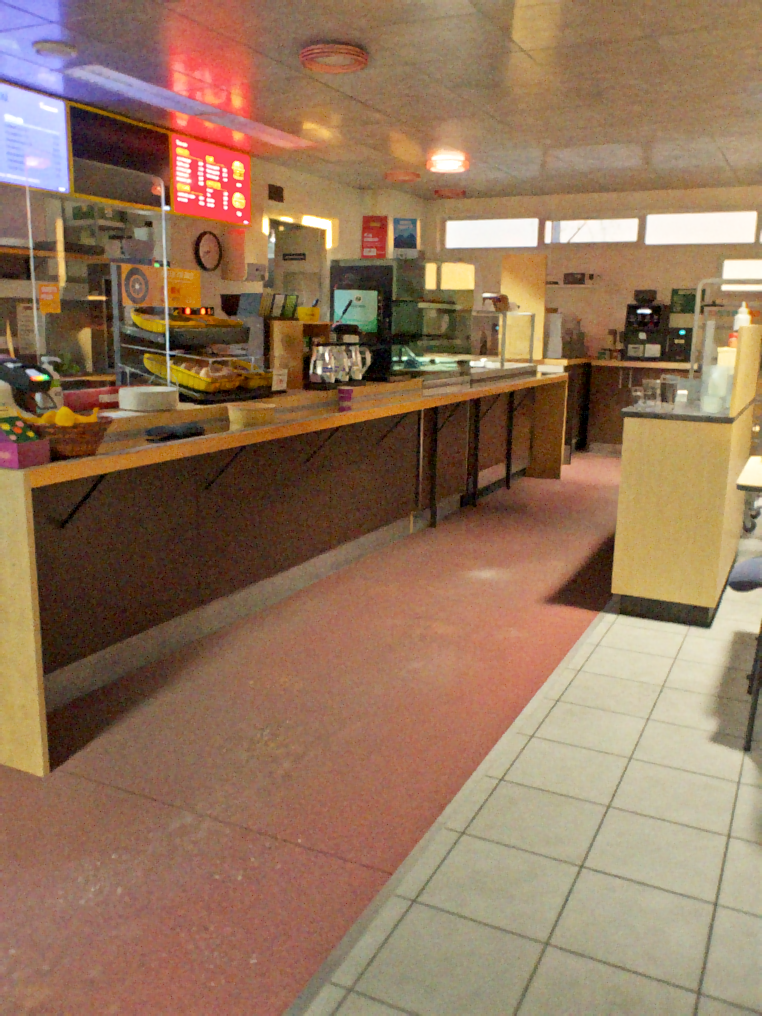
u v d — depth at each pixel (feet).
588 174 25.460
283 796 7.829
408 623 12.342
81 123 18.014
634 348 28.085
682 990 5.638
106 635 9.934
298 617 12.502
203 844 7.097
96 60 14.920
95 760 8.397
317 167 25.146
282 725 9.189
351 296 15.857
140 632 10.450
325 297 28.042
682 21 12.450
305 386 13.842
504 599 13.486
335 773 8.242
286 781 8.083
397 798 7.832
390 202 29.048
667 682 10.480
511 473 22.646
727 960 5.912
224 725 9.165
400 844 7.147
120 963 5.780
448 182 27.435
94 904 6.352
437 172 25.610
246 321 14.028
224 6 12.197
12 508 7.612
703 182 26.500
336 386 13.976
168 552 10.753
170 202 20.667
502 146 21.613
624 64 14.572
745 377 12.705
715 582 12.167
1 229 16.884
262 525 12.565
